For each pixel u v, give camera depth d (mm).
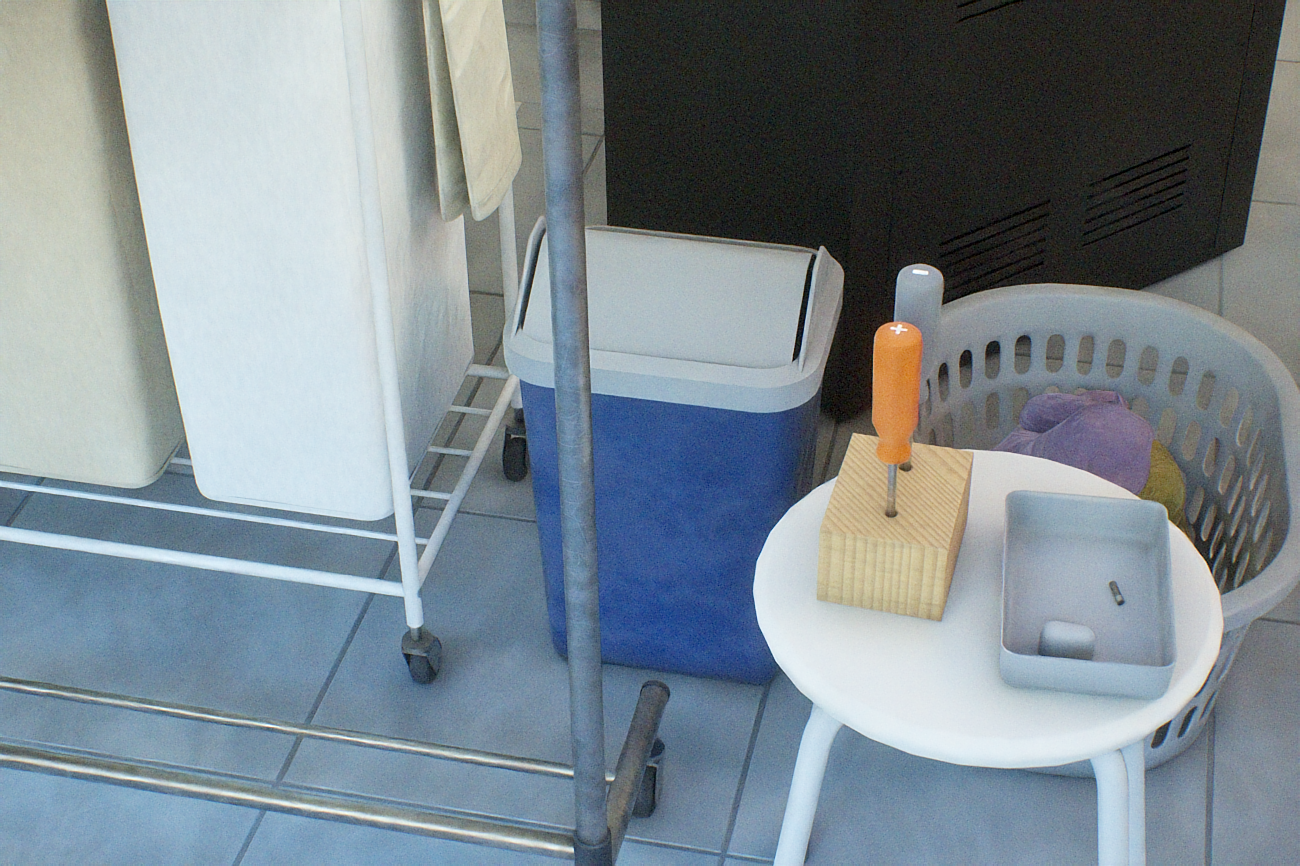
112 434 1972
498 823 1897
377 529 2232
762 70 2241
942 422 2148
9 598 2150
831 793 1922
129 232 1886
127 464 1992
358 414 1890
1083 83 2311
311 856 1868
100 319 1897
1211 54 2415
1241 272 2617
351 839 1884
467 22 1790
